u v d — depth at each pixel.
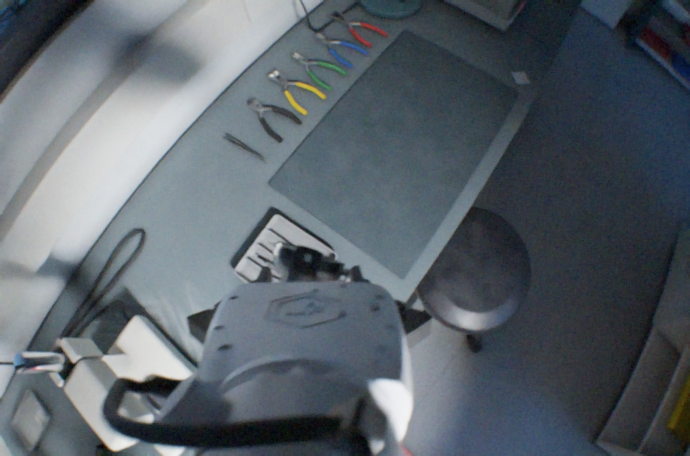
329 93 0.712
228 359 0.144
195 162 0.711
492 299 0.838
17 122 0.401
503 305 0.832
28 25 0.334
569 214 1.334
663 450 0.727
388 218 0.629
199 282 0.647
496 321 0.835
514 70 0.678
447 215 0.620
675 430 0.732
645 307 1.173
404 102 0.683
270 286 0.216
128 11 0.440
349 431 0.077
